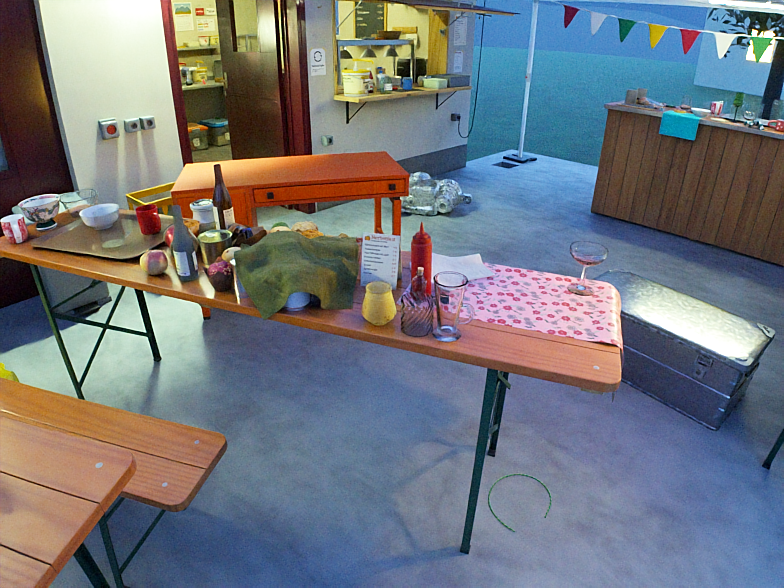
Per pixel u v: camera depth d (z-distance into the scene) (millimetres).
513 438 1925
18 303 2841
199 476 1169
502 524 1578
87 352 2406
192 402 2097
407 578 1414
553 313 1275
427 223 4012
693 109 3402
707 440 1883
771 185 3215
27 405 1367
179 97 3046
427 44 5171
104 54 2633
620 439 1907
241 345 2483
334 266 1336
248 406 2083
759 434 1897
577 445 1885
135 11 2666
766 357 2375
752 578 1349
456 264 1507
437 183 4124
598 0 4714
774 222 3281
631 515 1590
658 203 3842
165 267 1456
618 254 3505
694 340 1907
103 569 1395
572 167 5729
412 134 4806
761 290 3031
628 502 1638
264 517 1598
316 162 2780
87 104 2667
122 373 2263
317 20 3586
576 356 1109
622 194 4026
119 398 2105
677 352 1973
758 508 1577
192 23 6275
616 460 1811
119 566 1409
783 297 2947
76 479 782
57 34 2414
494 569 1436
